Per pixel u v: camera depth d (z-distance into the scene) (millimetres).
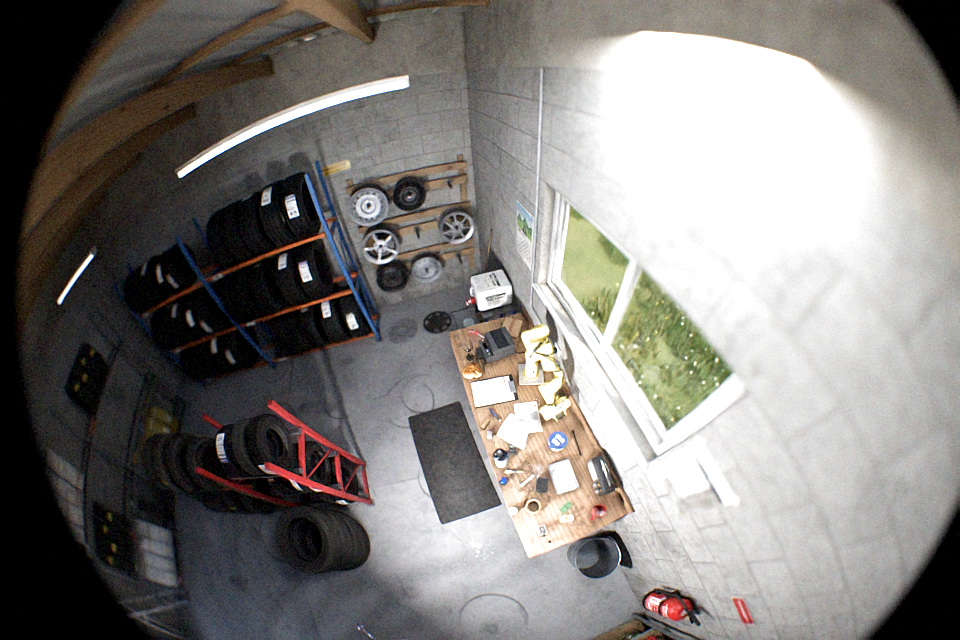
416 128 2501
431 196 3116
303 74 1621
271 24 620
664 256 857
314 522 1396
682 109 575
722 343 692
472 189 3239
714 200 603
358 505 2093
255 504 1487
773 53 253
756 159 439
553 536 1357
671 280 855
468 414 2862
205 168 1649
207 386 2754
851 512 196
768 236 478
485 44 1606
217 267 2198
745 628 345
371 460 2445
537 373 2180
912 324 139
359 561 1587
